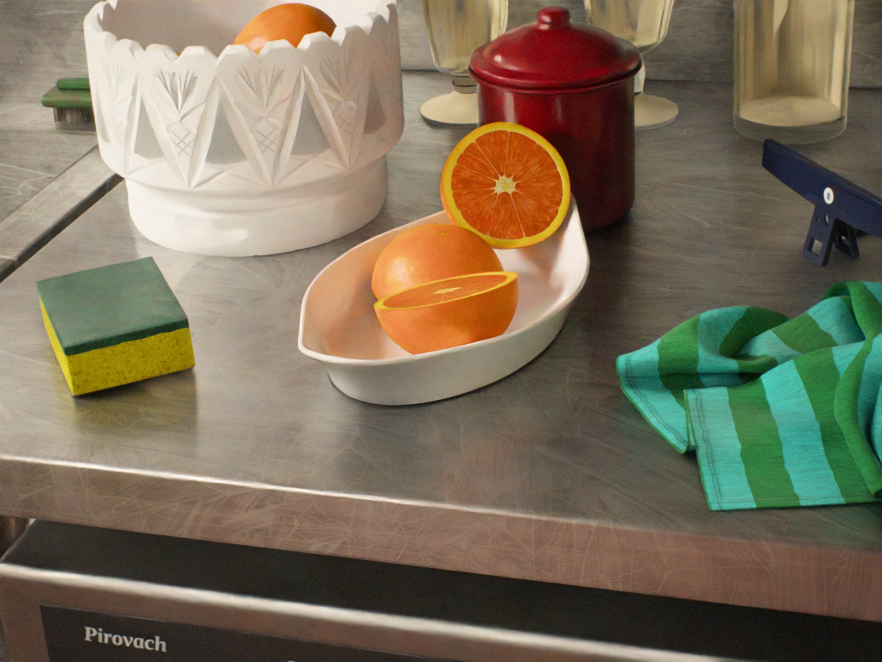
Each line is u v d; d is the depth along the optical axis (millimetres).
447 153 1281
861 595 809
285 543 891
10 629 988
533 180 1066
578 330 1012
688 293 1048
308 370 985
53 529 1002
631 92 1120
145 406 958
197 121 1077
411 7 1434
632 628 889
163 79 1072
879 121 1294
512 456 889
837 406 855
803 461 865
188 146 1086
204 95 1069
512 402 940
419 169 1255
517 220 1059
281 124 1080
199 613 943
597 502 846
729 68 1380
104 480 907
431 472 879
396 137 1156
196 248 1135
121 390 976
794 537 810
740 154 1248
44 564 970
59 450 919
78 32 1525
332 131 1101
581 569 847
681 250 1105
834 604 815
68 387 983
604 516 835
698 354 916
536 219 1062
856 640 870
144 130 1095
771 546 811
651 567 835
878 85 1353
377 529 871
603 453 887
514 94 1096
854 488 842
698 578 830
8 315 1072
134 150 1108
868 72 1350
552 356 985
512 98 1098
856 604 812
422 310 924
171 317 974
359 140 1116
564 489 858
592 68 1092
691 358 917
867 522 818
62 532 999
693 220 1146
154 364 974
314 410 943
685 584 834
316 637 927
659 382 946
